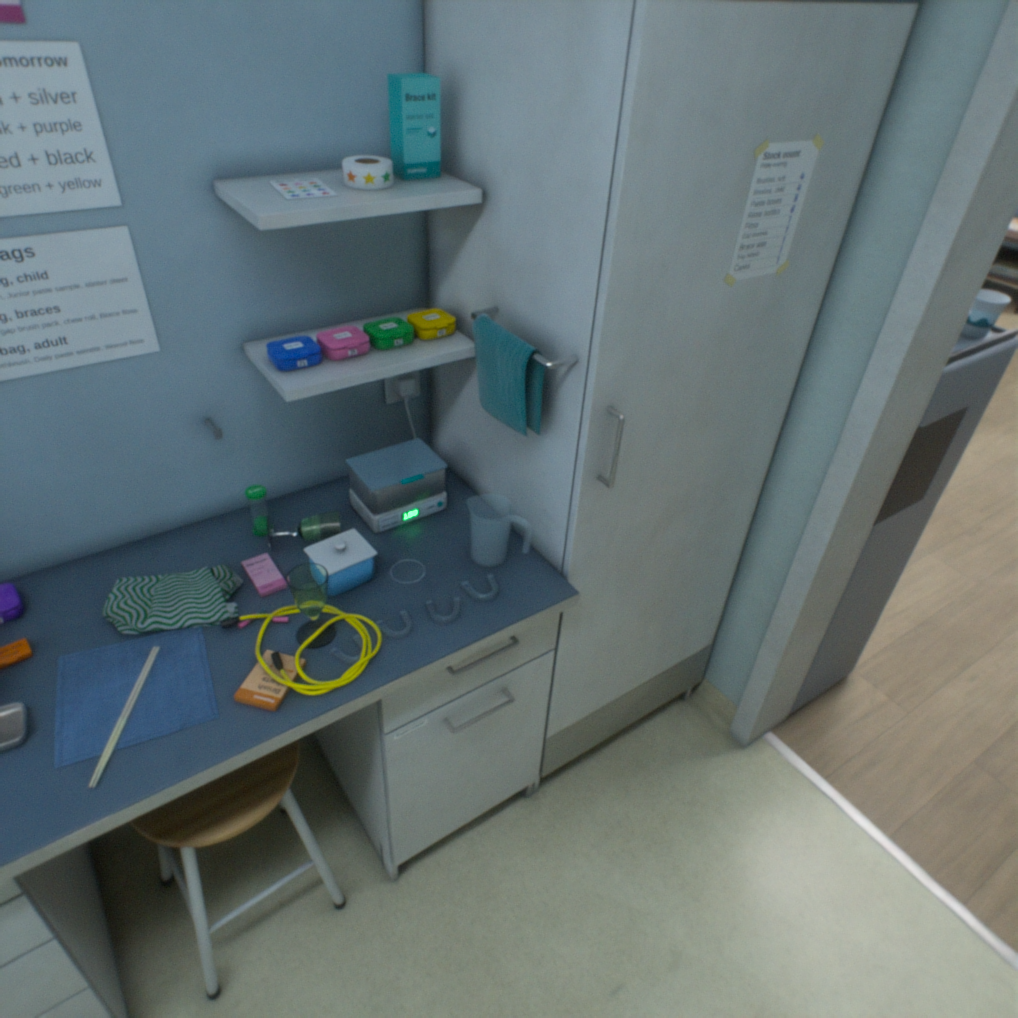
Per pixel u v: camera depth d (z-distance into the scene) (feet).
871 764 6.623
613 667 5.670
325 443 5.137
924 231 4.046
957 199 3.866
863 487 5.042
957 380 4.966
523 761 5.626
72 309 3.803
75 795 3.305
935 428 5.200
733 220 3.772
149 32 3.405
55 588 4.326
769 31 3.260
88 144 3.484
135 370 4.146
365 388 5.088
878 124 4.040
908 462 5.249
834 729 6.907
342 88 3.997
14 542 4.268
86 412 4.115
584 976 5.127
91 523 4.470
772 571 5.790
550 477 4.429
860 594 6.217
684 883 5.677
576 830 5.971
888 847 5.994
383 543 4.800
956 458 5.789
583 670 5.412
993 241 4.213
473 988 5.033
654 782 6.357
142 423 4.326
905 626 8.057
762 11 3.181
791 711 6.898
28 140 3.353
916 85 3.908
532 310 4.053
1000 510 9.931
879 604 6.689
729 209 3.712
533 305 4.031
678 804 6.204
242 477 4.899
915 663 7.629
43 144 3.391
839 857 5.913
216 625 4.154
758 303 4.271
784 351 4.702
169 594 4.204
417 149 4.011
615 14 2.963
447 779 5.099
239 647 4.034
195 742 3.547
